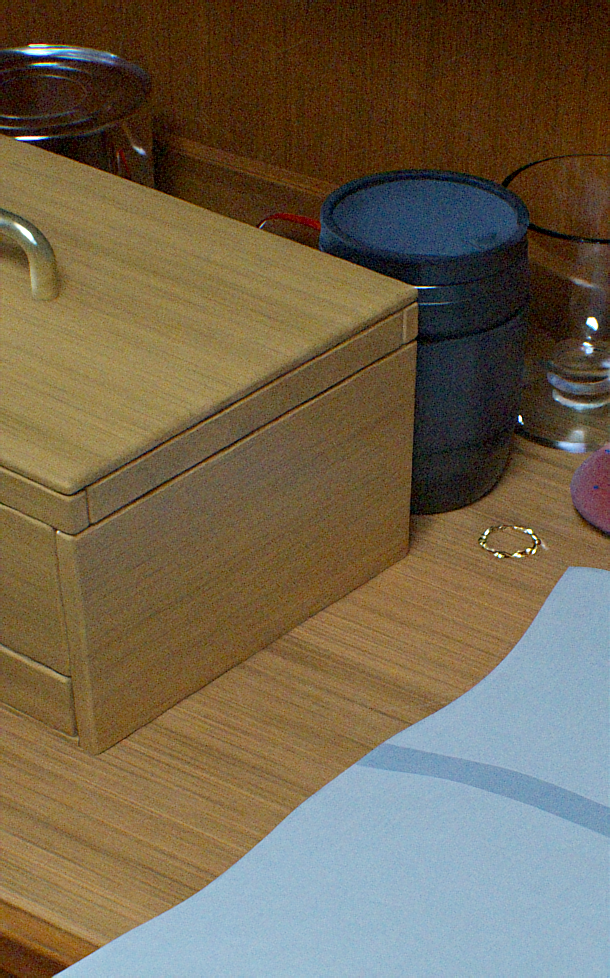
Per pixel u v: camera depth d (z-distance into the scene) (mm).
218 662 996
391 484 1018
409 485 1029
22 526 887
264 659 1013
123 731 971
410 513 1083
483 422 1042
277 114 1219
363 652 1017
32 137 1118
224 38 1201
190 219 984
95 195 998
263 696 996
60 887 915
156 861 926
